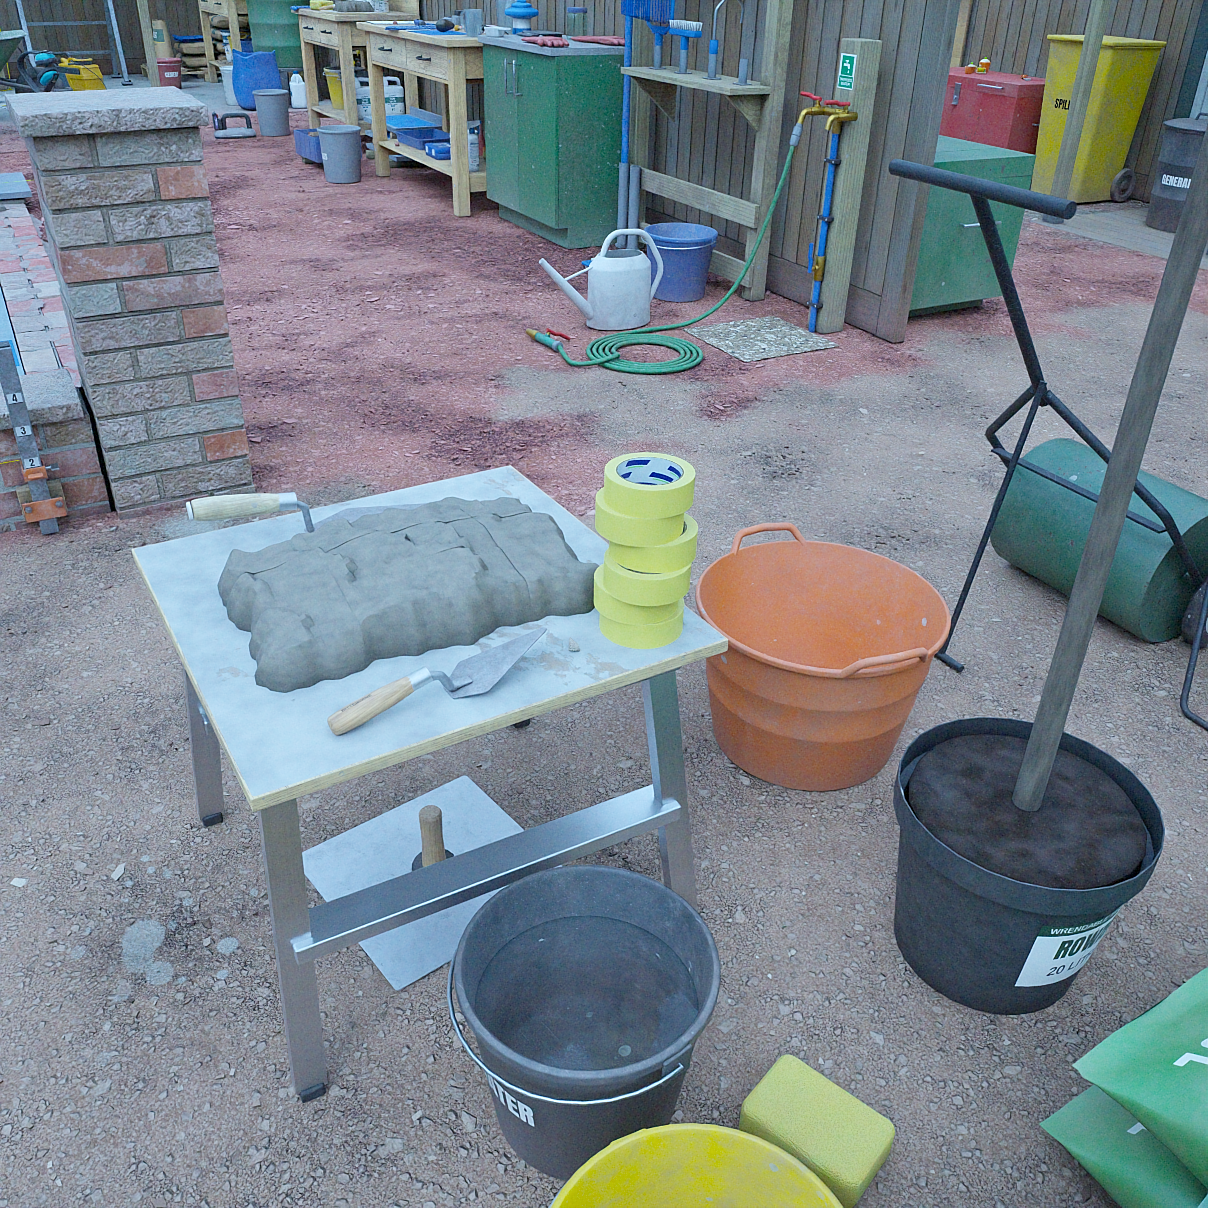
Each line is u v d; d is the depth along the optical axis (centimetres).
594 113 492.7
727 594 202.5
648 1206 109.1
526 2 587.1
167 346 255.4
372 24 610.8
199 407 266.2
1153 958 158.8
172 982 150.7
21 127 218.5
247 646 130.9
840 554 205.0
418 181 658.2
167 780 186.9
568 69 477.0
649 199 528.1
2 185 569.0
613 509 124.9
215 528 265.7
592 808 147.9
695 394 355.1
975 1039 146.1
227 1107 134.8
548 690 124.8
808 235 433.8
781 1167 103.6
